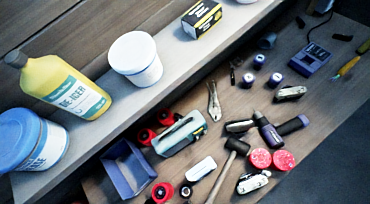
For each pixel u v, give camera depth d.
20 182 0.490
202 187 0.797
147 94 0.511
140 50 0.438
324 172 1.435
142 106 0.500
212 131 0.887
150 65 0.442
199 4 0.536
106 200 0.871
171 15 0.592
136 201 0.837
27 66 0.332
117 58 0.444
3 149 0.398
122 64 0.430
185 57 0.533
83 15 0.431
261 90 0.914
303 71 0.865
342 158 1.445
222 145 0.850
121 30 0.518
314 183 1.422
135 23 0.531
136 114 0.507
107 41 0.515
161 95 0.519
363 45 0.830
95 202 0.879
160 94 0.512
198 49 0.534
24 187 0.481
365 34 0.907
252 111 0.882
